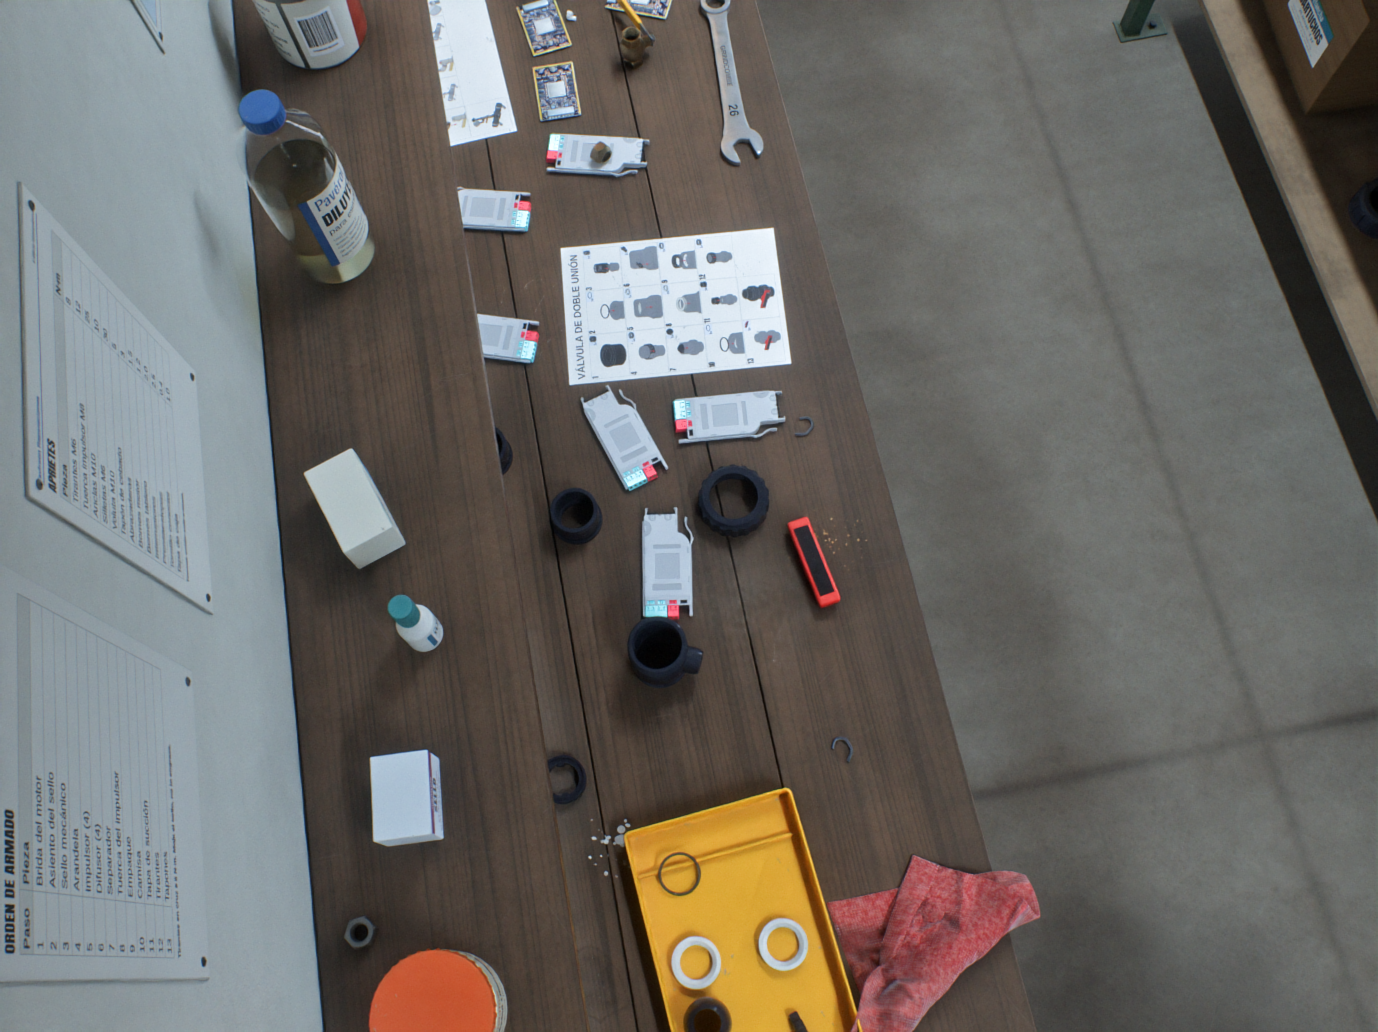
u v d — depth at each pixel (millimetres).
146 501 892
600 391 1655
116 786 758
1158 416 2532
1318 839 2242
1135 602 2402
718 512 1591
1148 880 2228
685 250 1723
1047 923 2209
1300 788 2273
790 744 1488
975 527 2465
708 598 1553
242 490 1126
